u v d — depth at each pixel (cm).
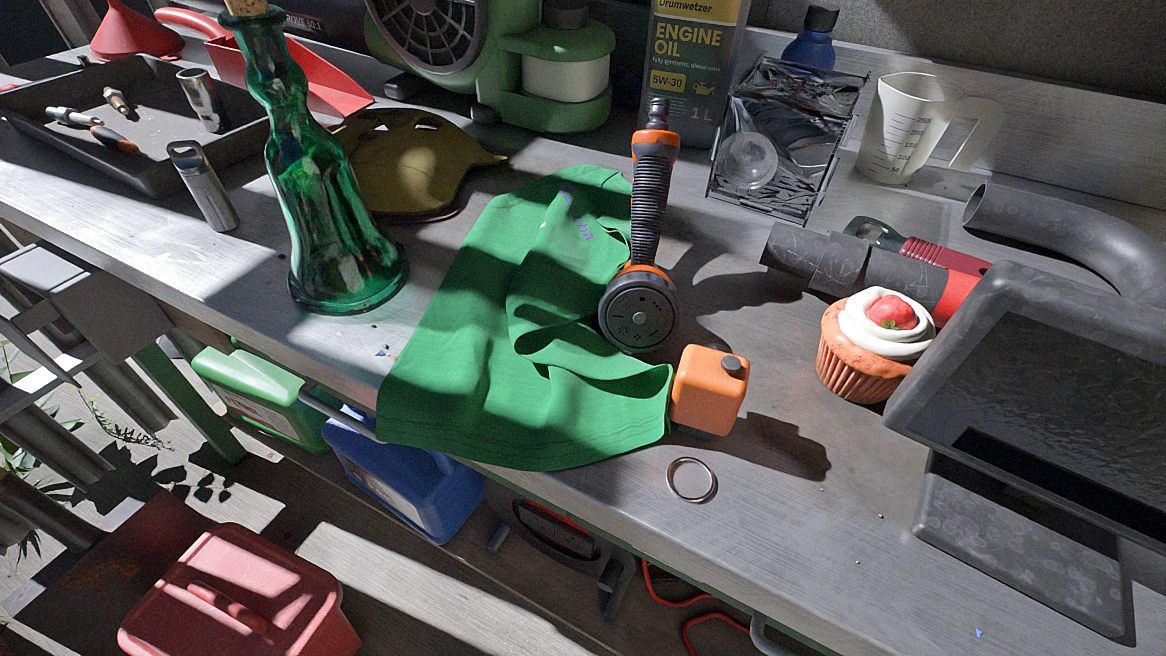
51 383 96.6
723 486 32.8
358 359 39.0
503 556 97.3
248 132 56.6
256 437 113.1
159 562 93.3
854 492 32.8
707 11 53.0
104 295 56.7
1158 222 54.7
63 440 107.5
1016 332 24.1
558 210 49.2
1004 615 28.1
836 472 33.6
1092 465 25.8
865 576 29.3
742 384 30.7
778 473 33.5
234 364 102.3
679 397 32.2
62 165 56.4
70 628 83.7
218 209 47.6
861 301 35.1
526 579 94.6
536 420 35.4
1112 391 23.3
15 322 50.9
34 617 79.5
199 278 44.7
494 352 39.2
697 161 61.0
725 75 56.9
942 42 57.6
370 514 118.4
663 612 91.5
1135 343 21.8
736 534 30.7
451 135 56.1
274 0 72.5
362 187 50.3
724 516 31.4
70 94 64.9
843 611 28.0
